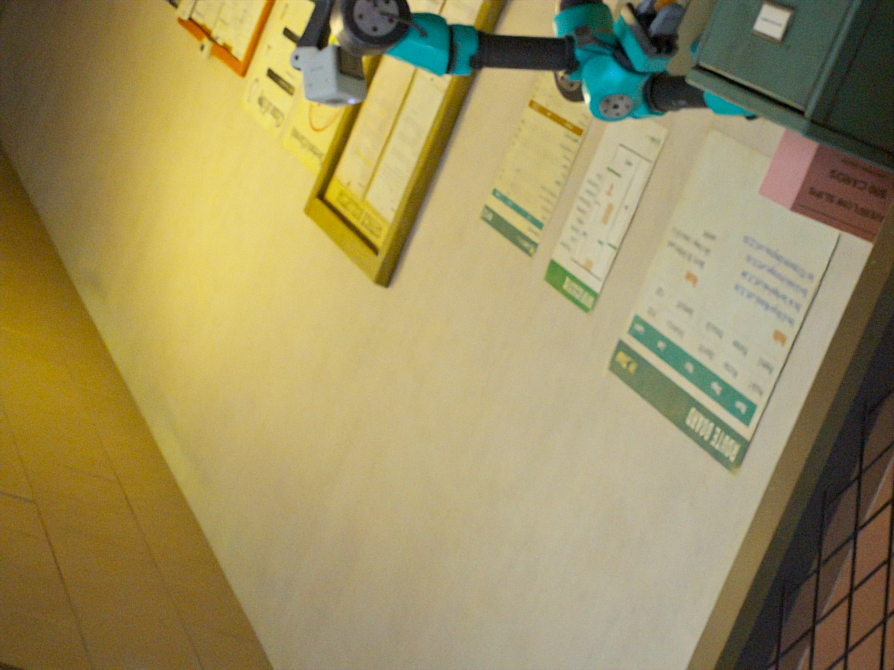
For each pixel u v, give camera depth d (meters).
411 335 6.033
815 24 2.964
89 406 7.967
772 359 4.305
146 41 10.079
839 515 2.442
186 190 8.616
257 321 7.284
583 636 4.627
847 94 2.906
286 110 7.758
